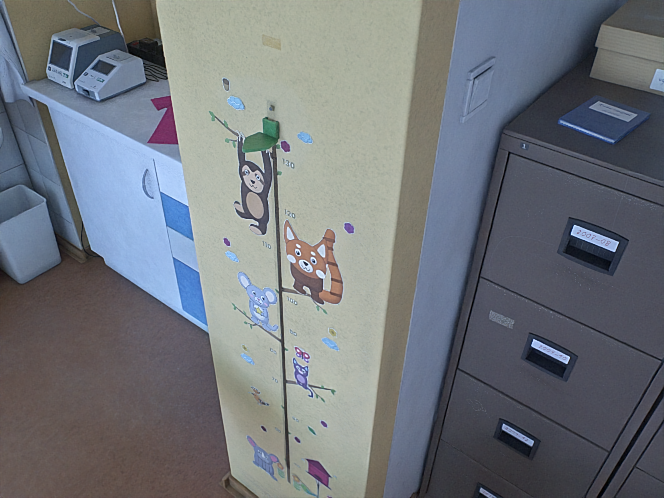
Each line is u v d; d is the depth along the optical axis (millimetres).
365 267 958
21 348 2303
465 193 1064
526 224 1107
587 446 1294
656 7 1249
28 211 2444
